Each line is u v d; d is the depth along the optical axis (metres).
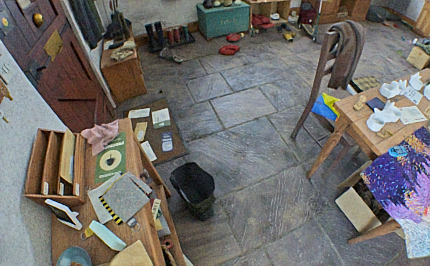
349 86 1.602
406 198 0.614
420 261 0.960
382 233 0.828
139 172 0.752
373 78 1.576
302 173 1.492
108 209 0.571
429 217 0.525
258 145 1.676
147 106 2.029
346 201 1.157
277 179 1.476
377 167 0.735
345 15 3.309
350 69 1.128
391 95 0.886
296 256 1.133
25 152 0.543
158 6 2.575
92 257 0.492
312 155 1.586
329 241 1.168
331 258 1.096
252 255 1.162
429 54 2.166
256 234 1.243
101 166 0.686
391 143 0.739
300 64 2.397
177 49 2.744
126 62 1.795
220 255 1.173
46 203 0.489
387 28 3.359
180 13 2.777
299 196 1.381
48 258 0.473
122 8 2.397
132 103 2.083
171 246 0.994
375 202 1.121
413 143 0.727
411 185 0.606
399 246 1.059
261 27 3.085
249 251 1.181
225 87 2.157
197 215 1.287
